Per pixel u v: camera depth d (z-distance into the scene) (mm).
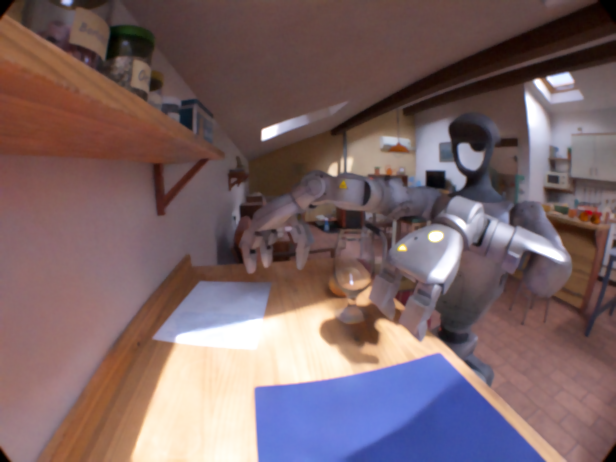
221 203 1670
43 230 187
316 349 414
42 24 121
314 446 222
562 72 1754
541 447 142
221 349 406
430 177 5516
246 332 463
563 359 1065
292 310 551
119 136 194
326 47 895
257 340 439
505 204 425
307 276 743
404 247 297
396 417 254
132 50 227
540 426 693
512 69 2463
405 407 268
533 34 862
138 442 191
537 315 1679
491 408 226
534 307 1820
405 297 1028
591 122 2074
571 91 2171
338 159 6015
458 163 493
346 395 304
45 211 191
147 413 240
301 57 932
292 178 5929
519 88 2752
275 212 428
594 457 409
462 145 4521
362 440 226
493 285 446
